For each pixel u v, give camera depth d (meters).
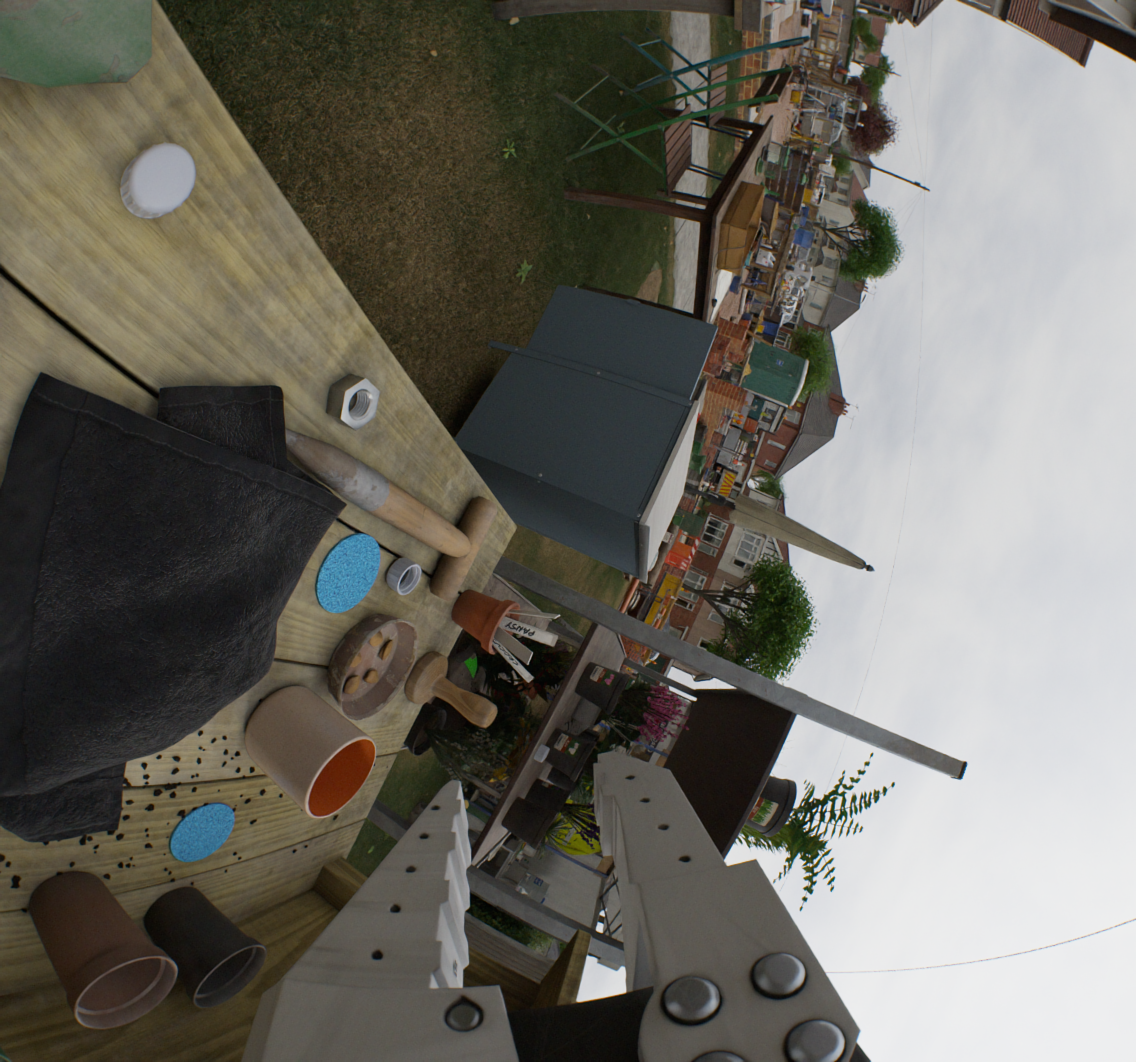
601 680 0.841
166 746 0.184
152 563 0.159
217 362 0.175
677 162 1.506
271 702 0.283
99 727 0.136
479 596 0.543
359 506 0.304
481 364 1.789
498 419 1.640
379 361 0.280
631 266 2.759
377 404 0.297
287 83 0.552
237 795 0.282
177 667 0.178
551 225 1.725
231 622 0.204
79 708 0.129
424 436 0.362
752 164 1.643
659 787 0.086
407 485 0.369
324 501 0.253
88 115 0.055
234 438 0.190
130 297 0.118
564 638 3.484
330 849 0.456
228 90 0.456
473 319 1.616
